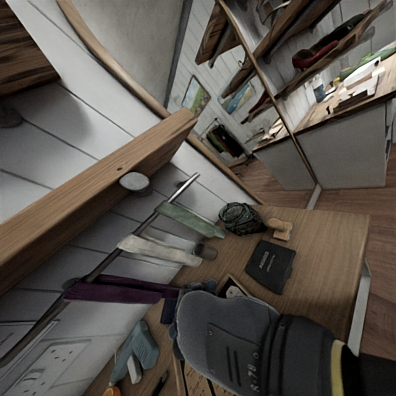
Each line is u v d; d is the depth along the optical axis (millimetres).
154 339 286
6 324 233
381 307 513
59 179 261
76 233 241
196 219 289
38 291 255
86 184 121
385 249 619
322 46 602
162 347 260
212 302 93
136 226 344
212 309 88
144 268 362
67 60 256
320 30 919
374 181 814
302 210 287
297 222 273
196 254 350
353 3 944
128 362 267
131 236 219
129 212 333
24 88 224
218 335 76
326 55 456
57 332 273
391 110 503
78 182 118
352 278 165
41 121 243
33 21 231
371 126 574
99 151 292
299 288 191
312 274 193
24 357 250
